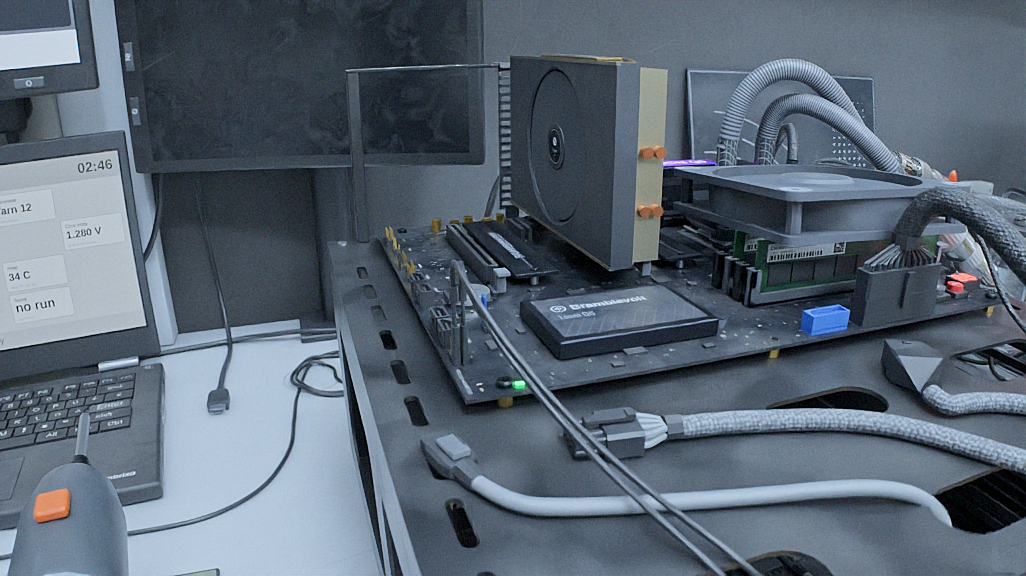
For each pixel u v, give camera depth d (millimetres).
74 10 525
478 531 192
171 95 578
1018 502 374
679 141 890
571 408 257
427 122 577
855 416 233
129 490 464
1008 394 241
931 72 991
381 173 783
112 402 576
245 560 424
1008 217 474
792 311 324
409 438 238
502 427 245
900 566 171
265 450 547
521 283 363
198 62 566
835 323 300
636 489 210
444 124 577
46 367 615
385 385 275
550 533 191
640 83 309
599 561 180
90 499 263
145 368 644
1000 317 335
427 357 299
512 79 439
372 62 560
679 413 234
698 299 340
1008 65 1043
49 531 236
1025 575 154
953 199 273
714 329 296
